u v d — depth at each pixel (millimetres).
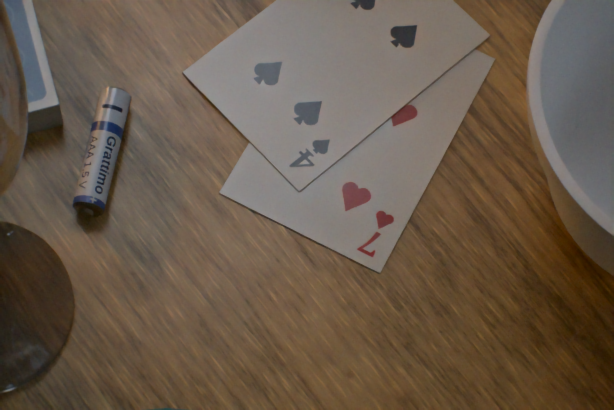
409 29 554
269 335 508
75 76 542
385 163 533
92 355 502
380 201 528
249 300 512
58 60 545
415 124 540
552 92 499
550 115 500
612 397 504
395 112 540
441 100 544
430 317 512
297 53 548
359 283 516
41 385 497
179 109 539
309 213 525
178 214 523
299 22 553
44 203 523
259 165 531
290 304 512
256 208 525
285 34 551
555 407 502
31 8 536
